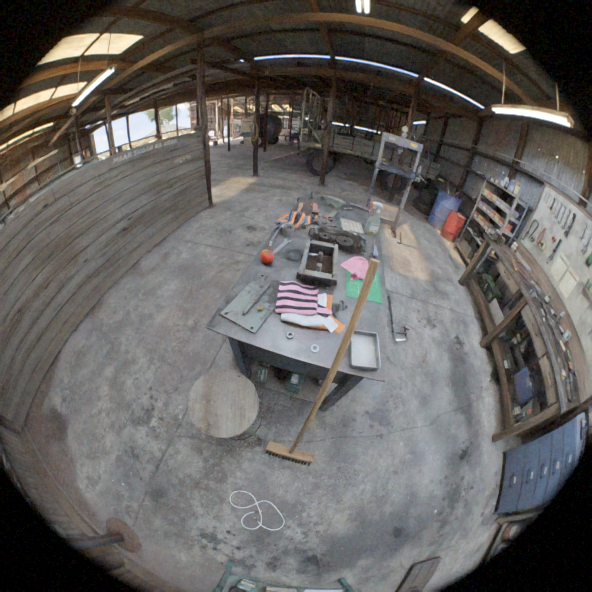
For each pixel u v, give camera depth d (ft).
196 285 6.688
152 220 7.417
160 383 4.205
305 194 5.860
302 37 5.475
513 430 2.246
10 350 1.660
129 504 1.744
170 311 5.817
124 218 5.957
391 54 5.305
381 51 5.328
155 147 5.916
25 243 2.181
